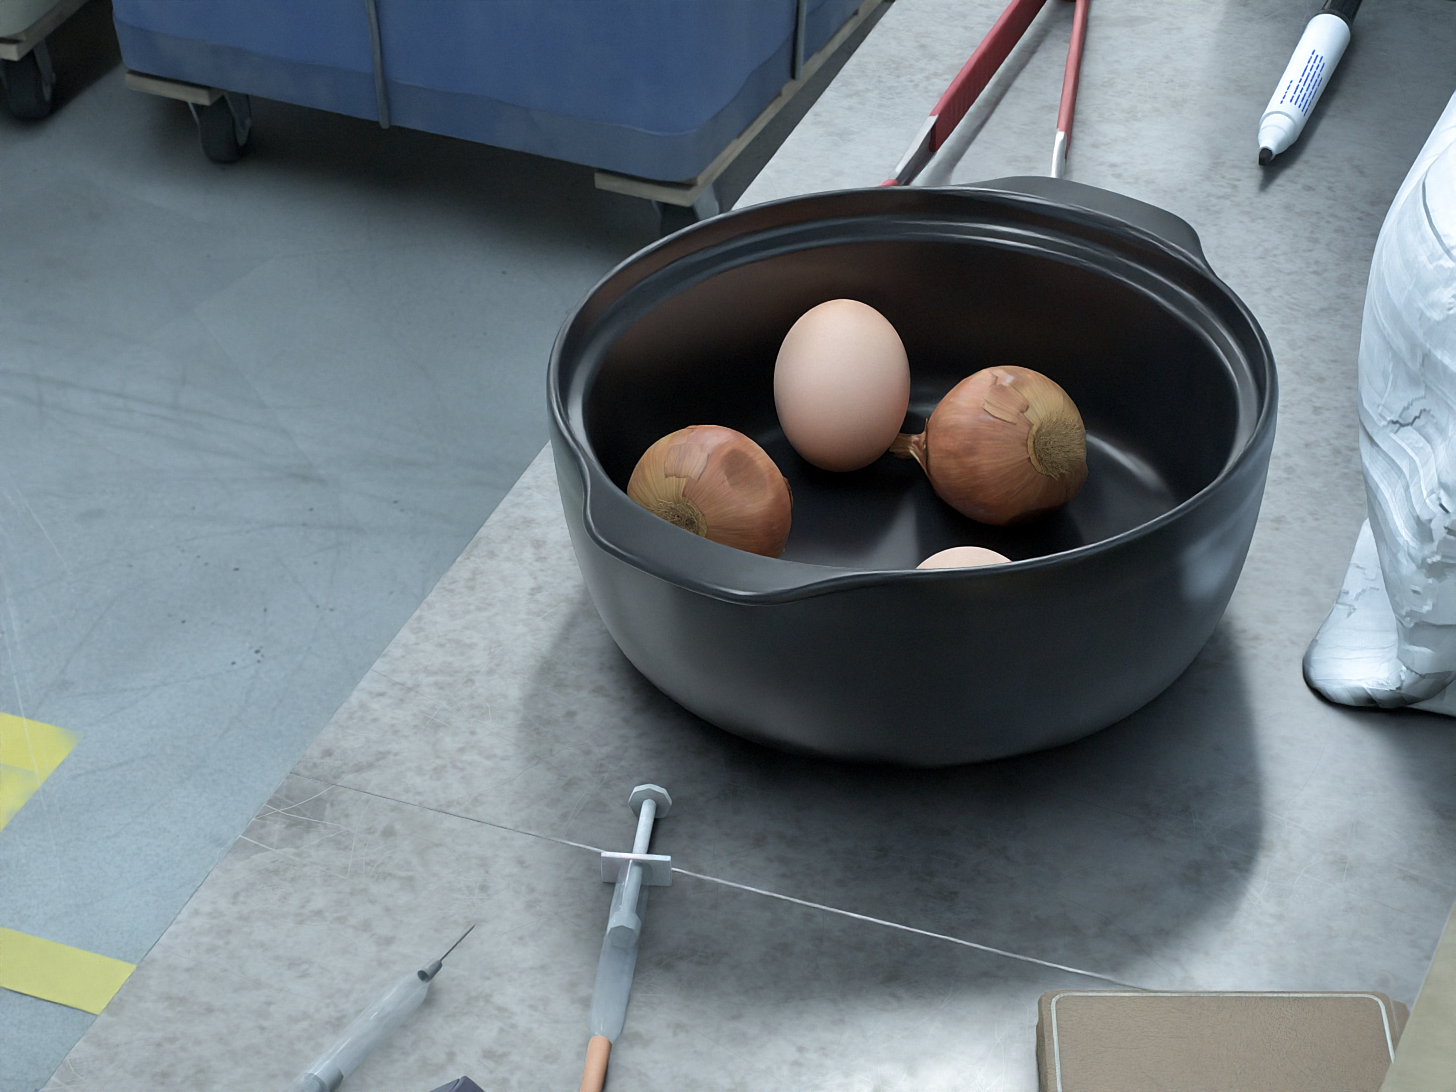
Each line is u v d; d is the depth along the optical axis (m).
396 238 2.853
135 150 2.998
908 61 1.245
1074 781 0.882
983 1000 0.811
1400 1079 0.431
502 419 2.605
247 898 0.847
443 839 0.866
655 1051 0.798
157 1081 0.791
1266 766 0.886
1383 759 0.888
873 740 0.865
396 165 2.965
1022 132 1.195
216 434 2.593
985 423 0.934
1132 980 0.816
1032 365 1.005
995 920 0.836
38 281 2.800
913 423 1.014
